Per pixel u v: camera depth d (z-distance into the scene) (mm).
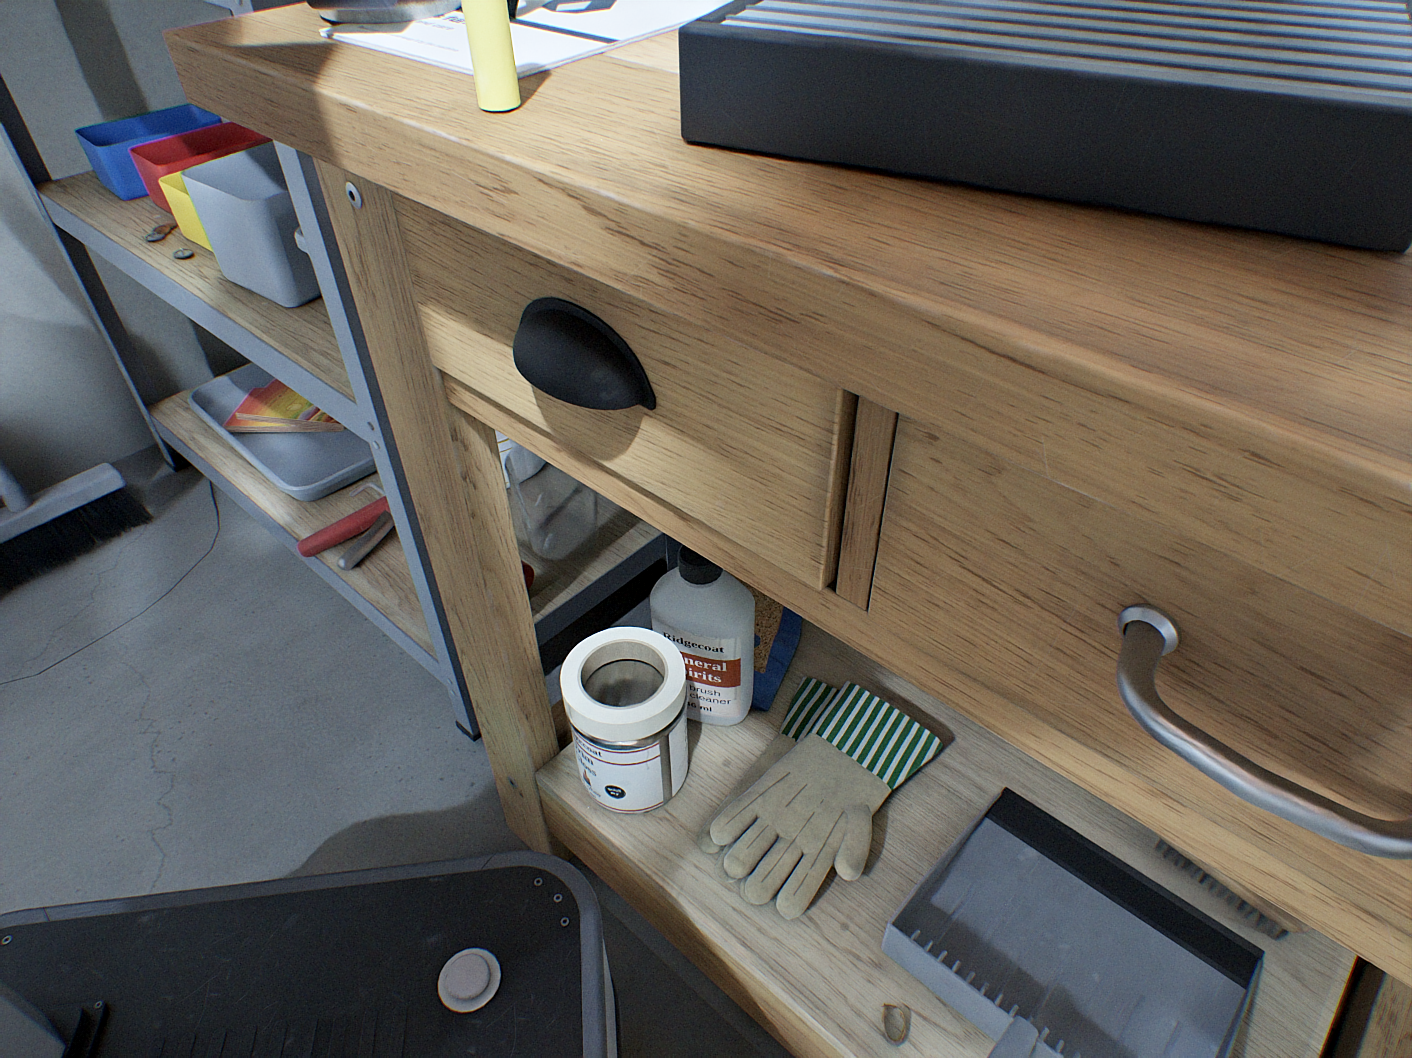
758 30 324
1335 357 235
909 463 356
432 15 507
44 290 1450
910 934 786
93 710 1234
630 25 489
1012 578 350
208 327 1070
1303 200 276
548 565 1257
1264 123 269
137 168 1210
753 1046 910
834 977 763
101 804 1125
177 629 1343
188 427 1518
